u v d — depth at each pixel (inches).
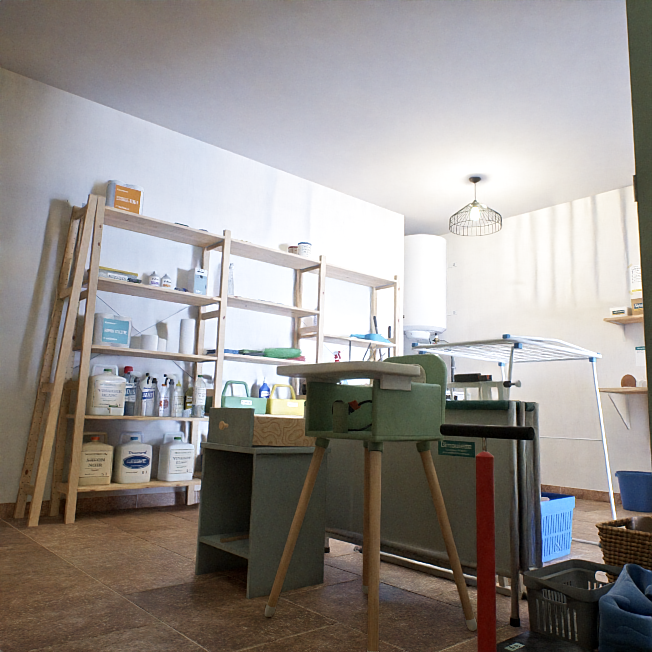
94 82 136.11
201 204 161.90
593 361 109.98
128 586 78.30
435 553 77.34
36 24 116.10
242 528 90.38
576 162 169.95
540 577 69.47
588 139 155.98
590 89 132.64
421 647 60.56
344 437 65.71
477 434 49.39
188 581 81.47
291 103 142.60
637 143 50.09
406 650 59.70
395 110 144.34
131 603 71.47
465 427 50.38
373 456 63.17
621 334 181.41
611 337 183.60
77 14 112.77
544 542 98.96
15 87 132.89
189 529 117.39
